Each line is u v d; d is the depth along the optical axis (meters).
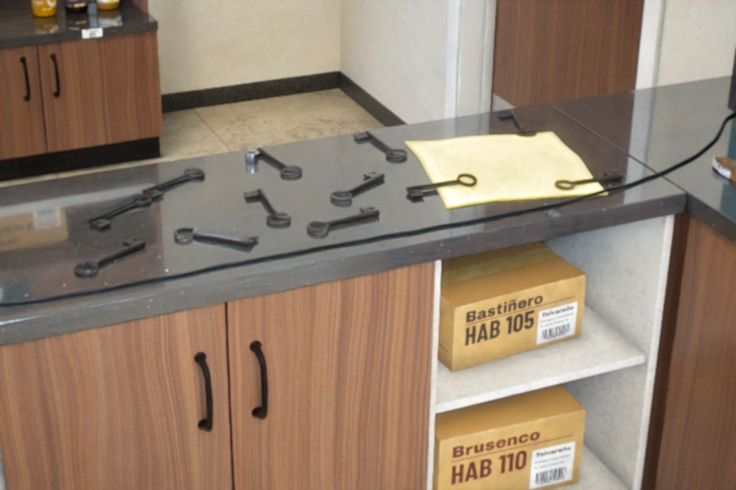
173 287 2.097
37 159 4.443
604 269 2.718
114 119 4.431
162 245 2.227
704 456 2.556
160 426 2.196
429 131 2.696
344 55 5.170
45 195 2.399
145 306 2.080
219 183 2.455
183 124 4.896
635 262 2.609
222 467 2.282
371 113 4.993
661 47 3.287
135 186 2.439
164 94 4.973
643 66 3.342
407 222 2.317
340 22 5.150
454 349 2.541
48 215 2.325
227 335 2.182
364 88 5.045
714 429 2.511
